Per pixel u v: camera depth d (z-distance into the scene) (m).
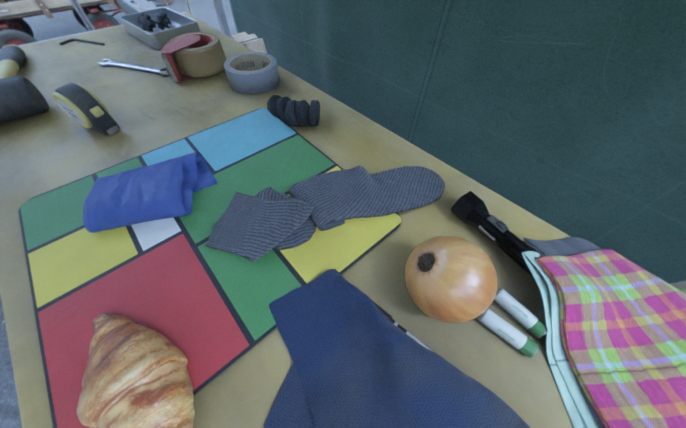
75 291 0.256
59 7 2.033
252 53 0.523
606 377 0.216
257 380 0.217
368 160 0.389
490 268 0.210
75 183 0.344
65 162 0.372
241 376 0.219
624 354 0.227
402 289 0.268
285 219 0.283
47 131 0.415
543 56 0.387
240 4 0.884
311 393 0.208
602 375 0.217
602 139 0.382
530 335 0.244
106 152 0.387
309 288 0.262
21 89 0.405
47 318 0.240
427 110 0.576
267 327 0.240
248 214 0.300
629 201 0.405
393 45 0.551
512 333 0.231
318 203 0.308
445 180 0.367
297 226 0.286
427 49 0.506
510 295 0.254
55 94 0.368
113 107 0.461
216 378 0.217
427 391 0.188
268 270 0.275
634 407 0.202
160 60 0.579
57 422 0.196
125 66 0.547
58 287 0.258
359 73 0.666
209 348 0.228
